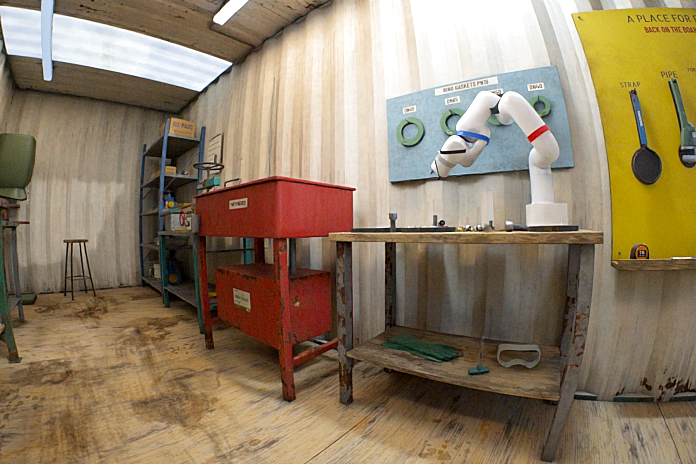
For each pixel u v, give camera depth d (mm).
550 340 936
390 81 1415
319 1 1693
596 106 831
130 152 2959
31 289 1901
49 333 1215
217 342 1637
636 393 686
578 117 893
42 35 1100
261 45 2185
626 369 726
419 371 857
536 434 704
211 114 2760
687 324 570
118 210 2867
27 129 1823
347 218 1368
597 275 860
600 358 805
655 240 678
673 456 323
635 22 624
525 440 690
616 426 587
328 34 1722
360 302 1557
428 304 1280
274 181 1051
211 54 2214
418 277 1347
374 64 1459
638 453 422
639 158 711
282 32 2029
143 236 3141
